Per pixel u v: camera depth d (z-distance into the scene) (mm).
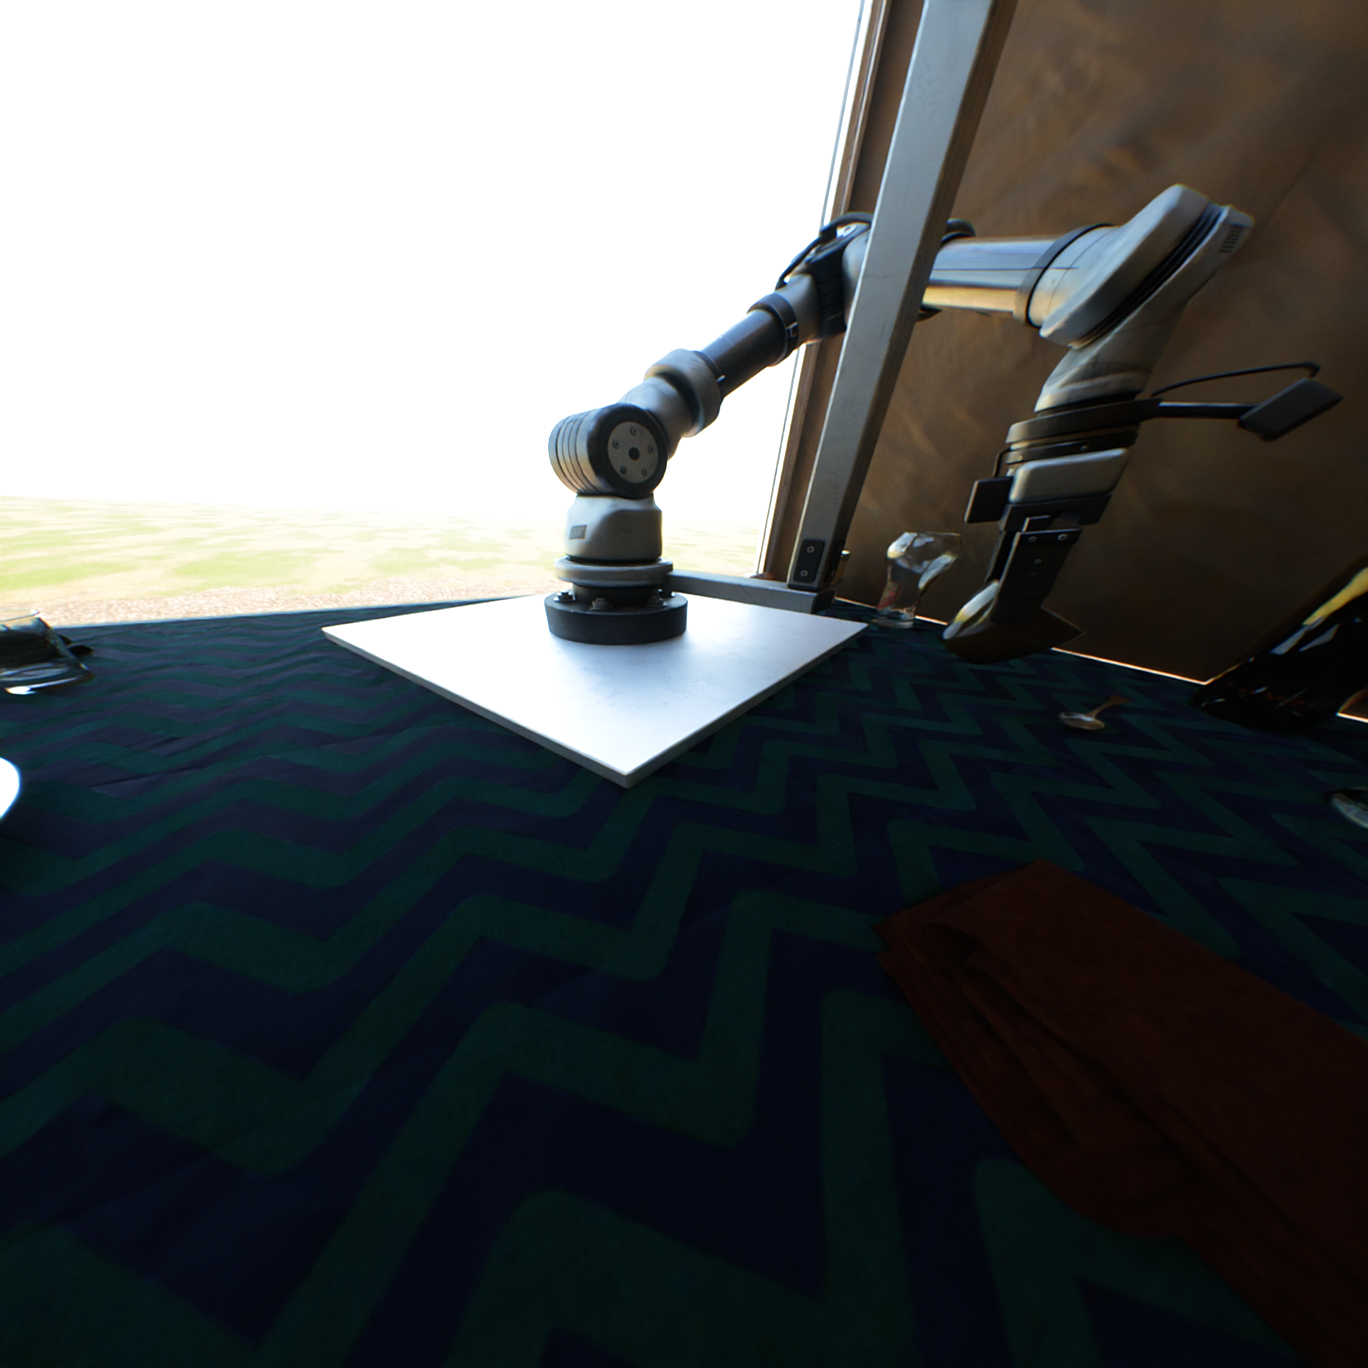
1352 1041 120
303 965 144
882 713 336
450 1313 83
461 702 319
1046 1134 106
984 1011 126
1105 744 300
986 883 175
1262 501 357
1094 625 476
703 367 347
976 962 134
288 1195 96
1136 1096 106
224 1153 102
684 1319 83
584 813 218
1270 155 305
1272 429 210
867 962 150
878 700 359
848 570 734
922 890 179
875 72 473
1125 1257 92
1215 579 393
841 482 291
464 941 153
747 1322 83
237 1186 97
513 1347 80
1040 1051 119
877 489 642
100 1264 87
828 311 379
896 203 209
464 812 216
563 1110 111
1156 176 349
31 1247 89
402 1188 98
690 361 345
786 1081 118
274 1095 112
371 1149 103
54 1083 113
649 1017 132
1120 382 224
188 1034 124
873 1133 109
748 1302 85
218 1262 88
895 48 458
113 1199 95
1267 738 315
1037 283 235
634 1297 85
